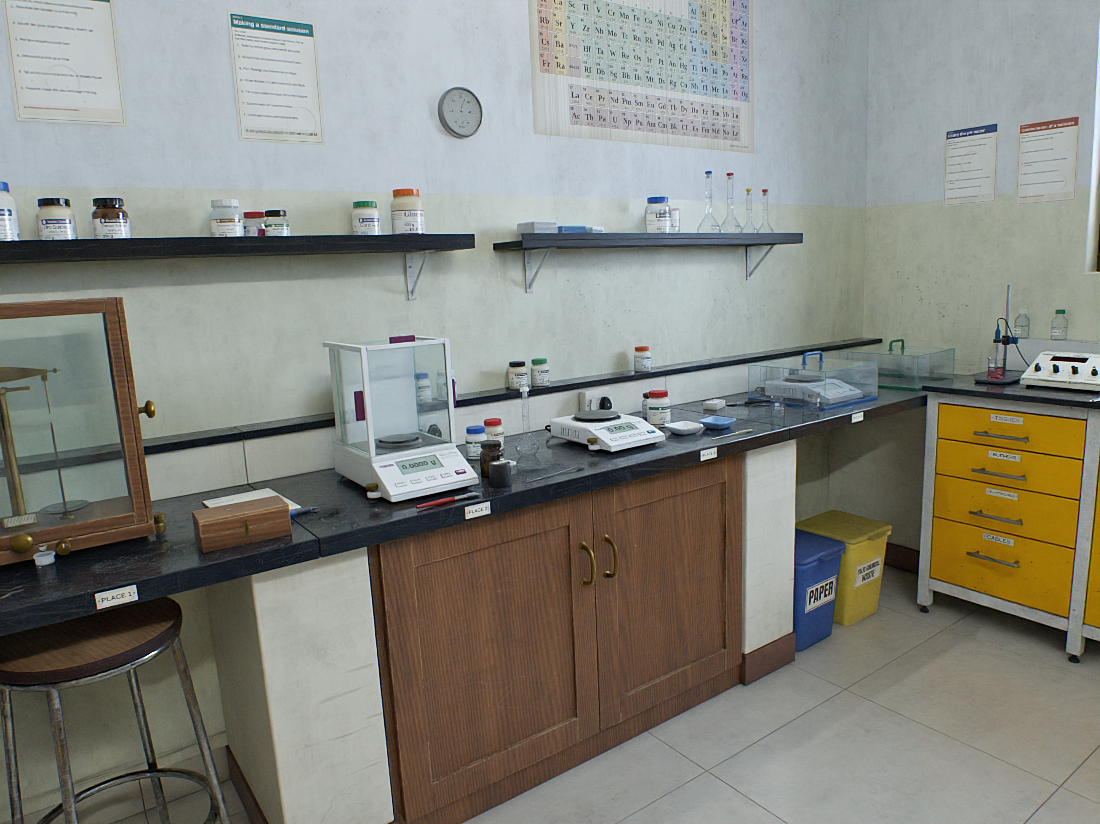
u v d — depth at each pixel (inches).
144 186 66.50
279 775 58.32
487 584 67.70
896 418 120.49
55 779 67.78
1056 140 104.48
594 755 78.76
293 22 72.04
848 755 77.08
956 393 97.88
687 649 84.52
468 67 83.36
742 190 111.21
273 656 56.92
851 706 85.74
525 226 86.25
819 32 117.23
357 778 62.29
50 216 59.26
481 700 68.86
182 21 66.54
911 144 121.59
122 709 70.53
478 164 85.57
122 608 57.70
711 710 86.44
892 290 127.95
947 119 116.34
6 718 54.06
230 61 69.28
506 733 71.01
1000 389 95.84
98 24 62.82
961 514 101.11
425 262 79.13
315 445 75.03
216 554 52.84
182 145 67.86
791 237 109.28
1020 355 110.04
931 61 116.96
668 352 106.37
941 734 79.60
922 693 87.49
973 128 113.37
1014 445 94.29
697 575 83.95
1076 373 92.99
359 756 62.16
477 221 86.39
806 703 86.83
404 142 80.15
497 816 70.66
